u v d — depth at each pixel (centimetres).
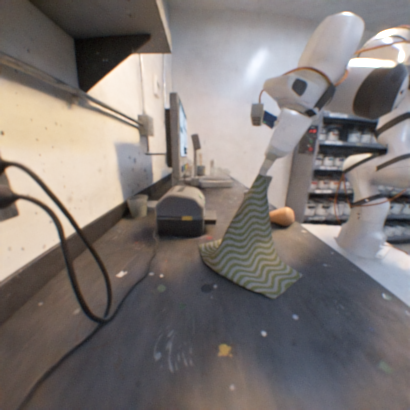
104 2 24.3
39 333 19.4
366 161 51.3
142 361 17.5
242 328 21.5
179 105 55.2
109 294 22.9
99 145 46.7
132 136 70.3
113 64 35.3
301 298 26.0
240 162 192.6
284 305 24.9
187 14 143.7
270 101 171.6
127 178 66.1
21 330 19.4
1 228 21.6
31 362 16.1
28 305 23.3
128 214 64.0
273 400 14.1
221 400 14.2
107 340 19.5
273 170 196.4
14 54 21.3
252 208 34.3
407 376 14.3
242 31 149.5
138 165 78.0
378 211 50.2
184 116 72.8
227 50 155.2
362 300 24.8
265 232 35.9
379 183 49.6
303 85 23.8
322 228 78.2
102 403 13.6
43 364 16.1
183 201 43.5
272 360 17.6
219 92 168.1
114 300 25.5
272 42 152.9
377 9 118.7
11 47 20.7
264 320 22.5
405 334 18.7
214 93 168.3
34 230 27.1
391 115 44.8
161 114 122.6
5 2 18.5
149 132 78.0
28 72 22.3
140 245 42.1
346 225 60.9
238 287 28.7
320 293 26.8
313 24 146.7
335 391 14.2
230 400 14.2
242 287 28.7
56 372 15.5
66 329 20.4
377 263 50.7
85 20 27.9
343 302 24.8
